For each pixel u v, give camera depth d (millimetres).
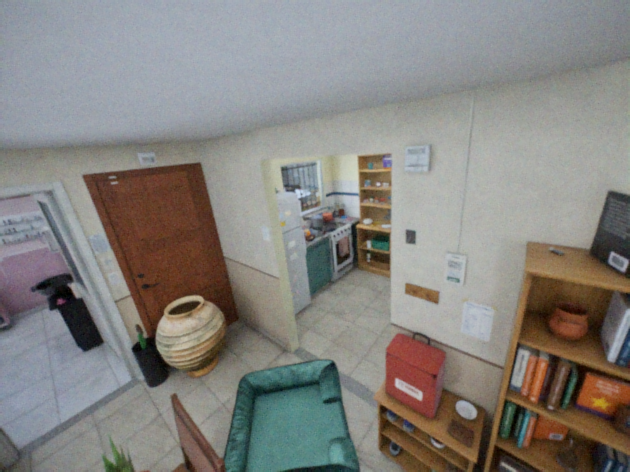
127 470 1430
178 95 720
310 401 2157
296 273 3257
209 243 2961
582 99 859
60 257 4229
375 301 3565
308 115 1419
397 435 1706
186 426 1307
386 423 1785
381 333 2960
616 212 809
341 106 1202
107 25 331
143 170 2340
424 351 1456
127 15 313
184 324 2335
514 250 1127
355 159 4207
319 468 1581
